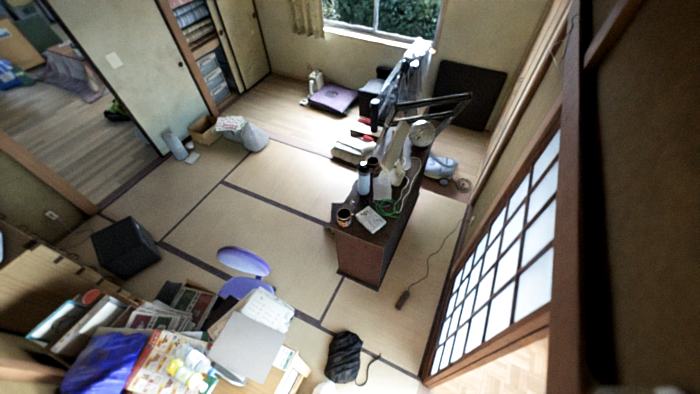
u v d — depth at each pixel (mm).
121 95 2892
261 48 4387
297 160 3506
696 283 390
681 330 387
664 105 591
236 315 1500
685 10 644
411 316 2385
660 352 405
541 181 1181
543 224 996
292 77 4639
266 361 1413
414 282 2563
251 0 3931
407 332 2310
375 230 1755
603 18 1167
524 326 811
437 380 1818
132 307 1729
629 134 675
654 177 542
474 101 3590
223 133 3693
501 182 2011
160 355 1440
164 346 1459
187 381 1322
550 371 538
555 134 1226
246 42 4090
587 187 778
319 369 2153
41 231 2690
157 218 2984
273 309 1534
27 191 2506
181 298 1755
